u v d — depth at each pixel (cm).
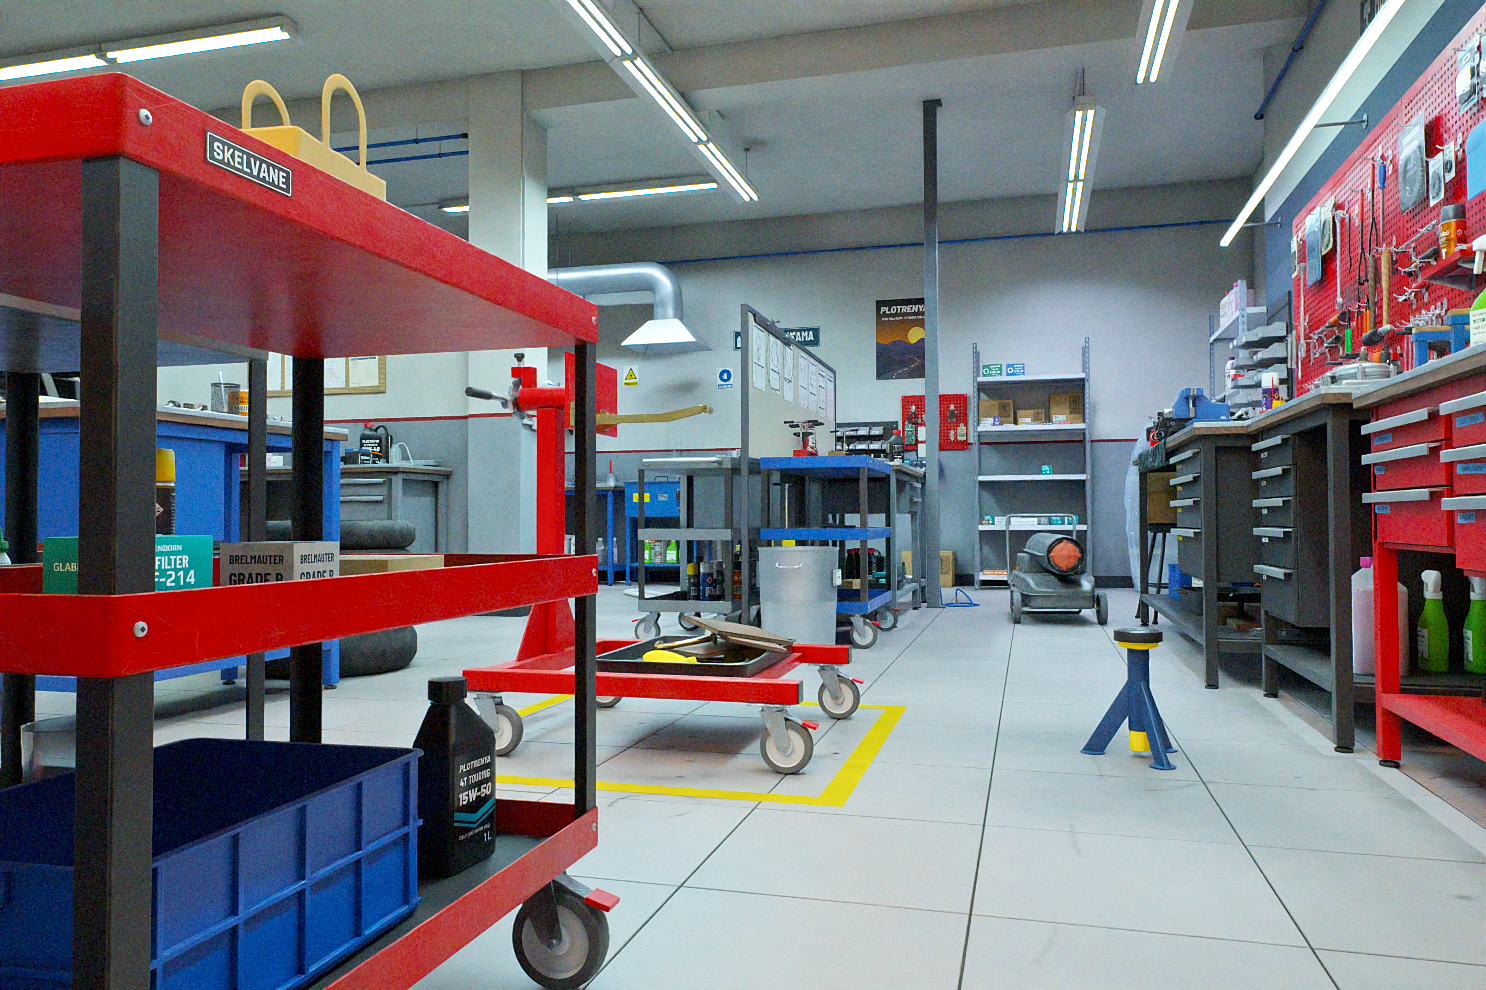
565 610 294.7
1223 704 317.9
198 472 299.4
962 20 552.1
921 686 353.6
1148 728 243.5
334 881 94.8
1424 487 233.1
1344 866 170.9
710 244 940.2
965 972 131.3
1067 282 856.4
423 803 119.8
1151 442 505.2
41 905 73.2
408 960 91.9
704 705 319.1
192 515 297.2
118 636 63.2
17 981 73.5
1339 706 252.7
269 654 323.7
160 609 66.1
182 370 689.0
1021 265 866.6
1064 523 852.9
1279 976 130.0
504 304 109.8
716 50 588.6
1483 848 180.0
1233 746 259.8
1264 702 321.3
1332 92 386.0
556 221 935.5
